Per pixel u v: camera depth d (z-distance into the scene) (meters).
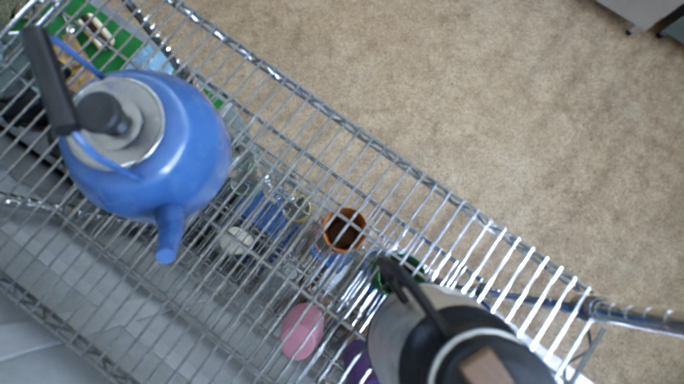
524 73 2.298
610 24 2.355
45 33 0.319
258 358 0.976
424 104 2.260
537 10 2.367
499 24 2.349
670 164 2.215
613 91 2.285
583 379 1.186
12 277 0.576
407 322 0.370
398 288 0.412
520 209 2.163
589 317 0.501
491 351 0.265
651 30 2.351
